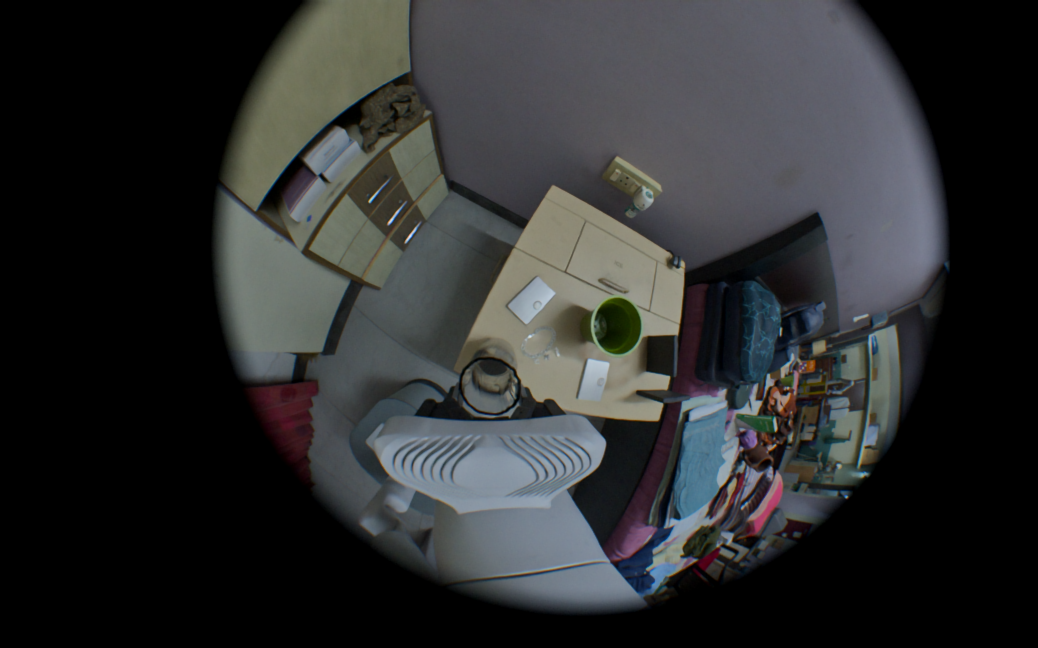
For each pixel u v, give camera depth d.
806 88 0.153
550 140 0.556
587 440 0.050
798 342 0.461
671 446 0.430
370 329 0.538
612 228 0.570
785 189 0.370
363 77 0.210
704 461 0.324
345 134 0.262
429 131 0.564
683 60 0.264
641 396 0.397
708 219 0.594
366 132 0.354
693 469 0.310
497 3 0.215
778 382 0.717
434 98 0.486
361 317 0.532
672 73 0.298
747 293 0.528
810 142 0.234
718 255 0.718
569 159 0.598
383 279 0.622
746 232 0.562
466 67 0.381
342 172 0.303
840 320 0.641
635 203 0.545
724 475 0.342
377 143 0.386
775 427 0.349
